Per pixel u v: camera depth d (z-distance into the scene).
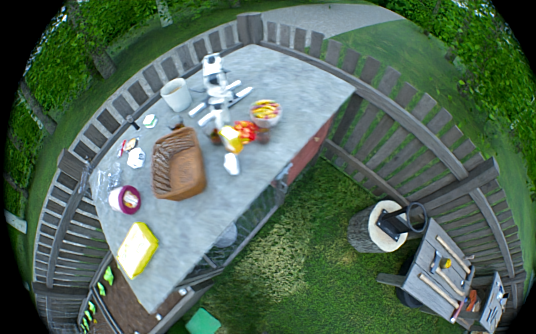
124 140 0.655
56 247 0.374
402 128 0.861
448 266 0.771
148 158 0.624
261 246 1.439
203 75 0.857
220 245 1.401
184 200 0.554
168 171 0.583
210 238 0.506
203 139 0.659
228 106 0.731
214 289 1.262
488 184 0.486
